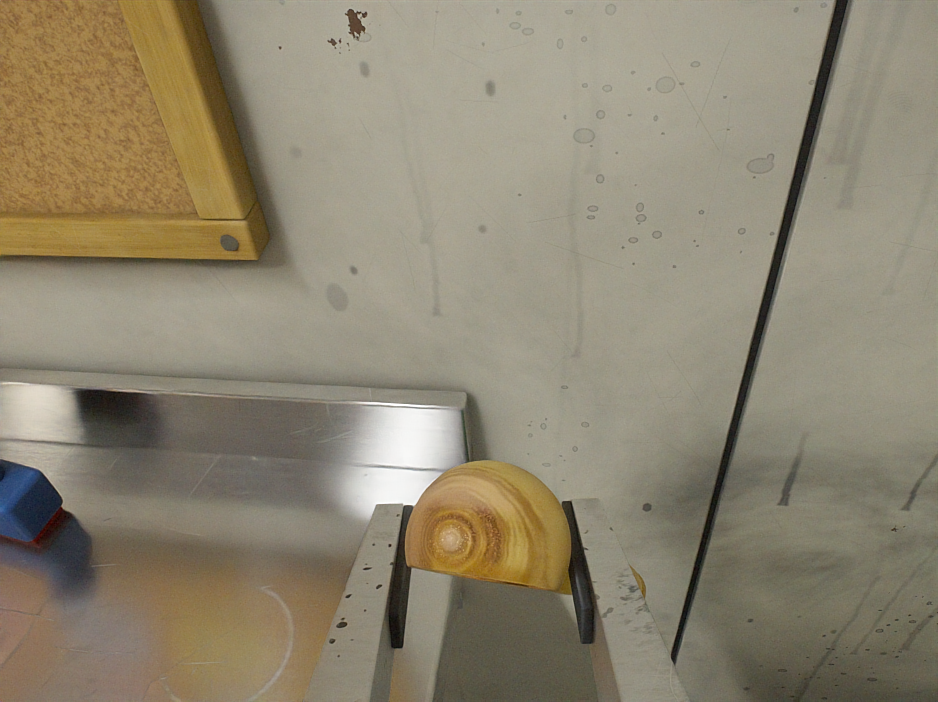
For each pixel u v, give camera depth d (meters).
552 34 0.242
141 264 0.338
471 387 0.365
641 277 0.305
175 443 0.408
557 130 0.265
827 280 0.293
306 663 0.321
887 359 0.317
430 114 0.267
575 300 0.318
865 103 0.243
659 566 0.455
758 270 0.294
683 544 0.435
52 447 0.423
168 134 0.269
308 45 0.255
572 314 0.324
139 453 0.415
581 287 0.313
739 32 0.233
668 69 0.244
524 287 0.317
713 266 0.296
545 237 0.298
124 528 0.379
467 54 0.250
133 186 0.293
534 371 0.351
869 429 0.348
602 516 0.148
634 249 0.296
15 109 0.275
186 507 0.385
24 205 0.307
